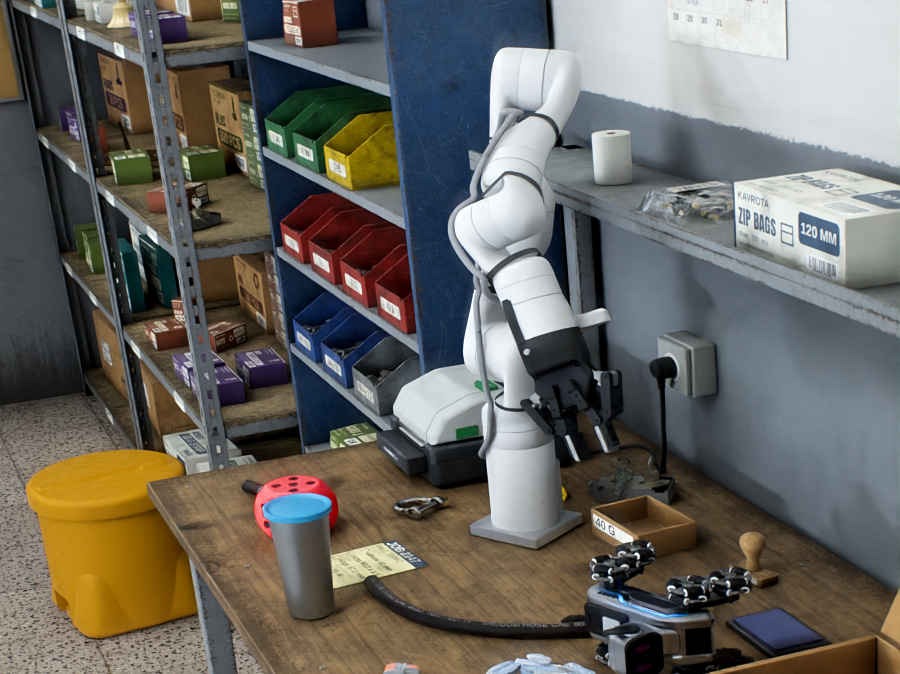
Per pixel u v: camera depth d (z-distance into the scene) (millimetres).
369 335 3532
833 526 2283
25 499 4890
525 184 2038
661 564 2281
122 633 3989
